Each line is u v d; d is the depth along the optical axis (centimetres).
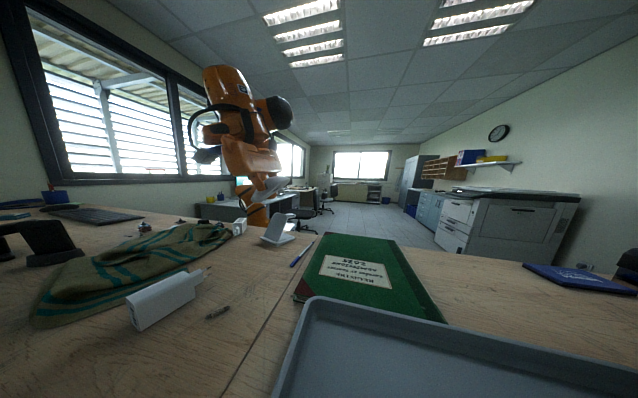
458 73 167.1
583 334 22.1
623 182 117.0
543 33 119.4
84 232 52.0
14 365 16.7
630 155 115.4
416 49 137.5
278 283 30.5
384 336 20.7
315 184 631.5
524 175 185.6
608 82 130.1
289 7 106.3
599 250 124.3
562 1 98.0
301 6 106.0
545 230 140.7
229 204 177.5
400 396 15.1
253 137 31.0
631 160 114.7
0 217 60.4
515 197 141.8
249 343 19.6
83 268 31.2
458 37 126.8
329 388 15.5
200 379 16.0
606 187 124.6
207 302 25.5
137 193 132.6
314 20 114.7
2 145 80.1
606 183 124.8
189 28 124.1
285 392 14.3
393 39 128.5
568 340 21.1
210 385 15.6
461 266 38.5
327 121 326.3
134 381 15.7
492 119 240.3
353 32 123.4
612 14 104.6
